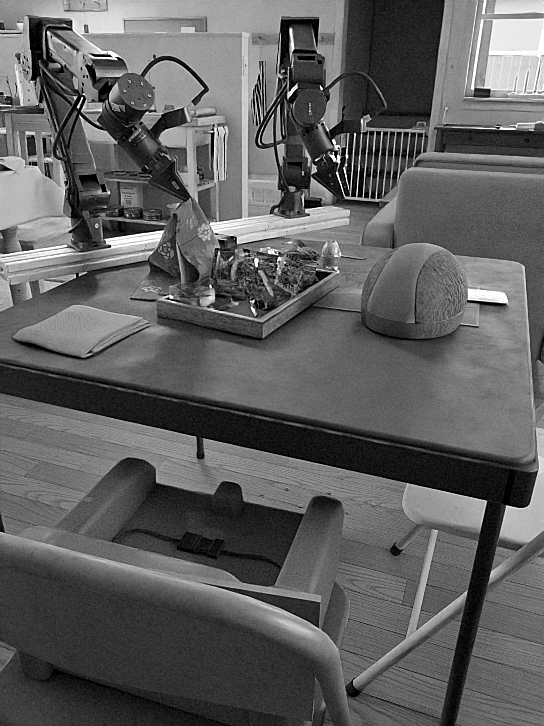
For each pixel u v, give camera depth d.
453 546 1.550
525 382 0.811
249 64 5.497
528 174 2.076
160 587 0.386
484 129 4.675
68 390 0.827
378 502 1.706
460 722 1.124
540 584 1.437
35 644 0.517
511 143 4.683
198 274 1.107
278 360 0.862
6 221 2.257
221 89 3.984
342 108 5.690
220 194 4.283
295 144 1.470
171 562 0.589
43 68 1.092
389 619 1.337
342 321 1.005
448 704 0.845
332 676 0.433
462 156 2.173
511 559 0.919
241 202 4.252
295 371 0.830
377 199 5.612
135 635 0.472
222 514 0.843
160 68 4.070
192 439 1.989
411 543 1.557
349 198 5.698
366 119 1.196
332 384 0.796
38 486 1.749
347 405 0.746
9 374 0.855
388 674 1.213
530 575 1.463
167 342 0.914
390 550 1.524
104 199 1.198
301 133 1.222
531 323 2.166
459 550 1.537
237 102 3.981
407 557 1.511
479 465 0.655
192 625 0.455
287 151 1.476
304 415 0.722
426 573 1.227
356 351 0.895
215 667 0.470
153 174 1.026
